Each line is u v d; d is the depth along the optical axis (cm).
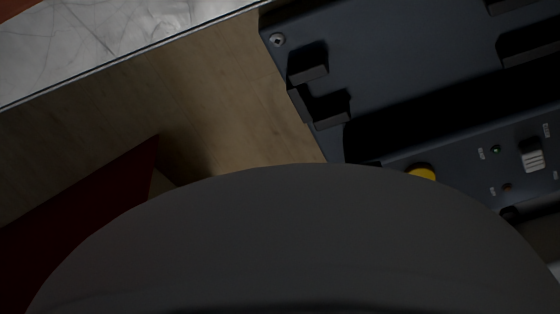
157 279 6.5
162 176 40.1
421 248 6.7
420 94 35.7
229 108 38.3
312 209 7.3
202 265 6.5
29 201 43.2
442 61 34.3
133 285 6.6
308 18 32.6
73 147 40.1
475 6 32.2
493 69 34.7
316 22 32.8
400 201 7.6
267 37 33.3
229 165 41.2
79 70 19.5
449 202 8.0
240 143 40.0
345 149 36.4
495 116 33.5
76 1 18.0
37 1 17.0
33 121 38.7
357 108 36.3
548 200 42.8
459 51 33.9
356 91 35.6
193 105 38.1
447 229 7.2
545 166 35.2
